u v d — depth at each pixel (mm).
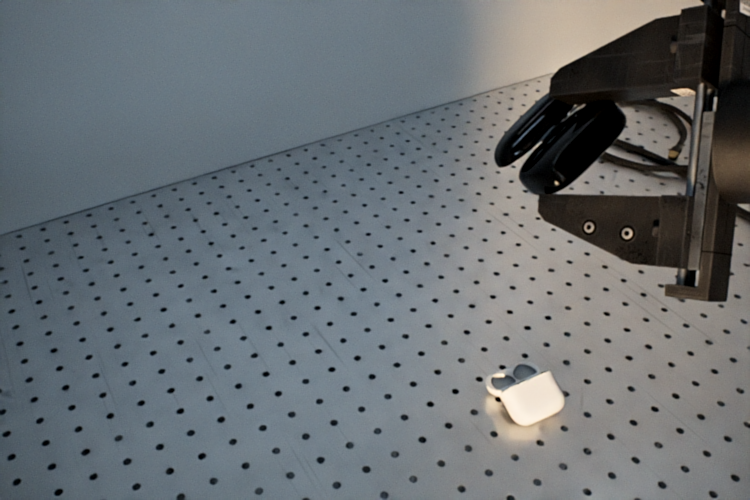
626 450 507
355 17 820
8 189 709
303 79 828
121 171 767
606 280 663
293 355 588
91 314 631
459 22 909
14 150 691
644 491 480
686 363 576
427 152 865
